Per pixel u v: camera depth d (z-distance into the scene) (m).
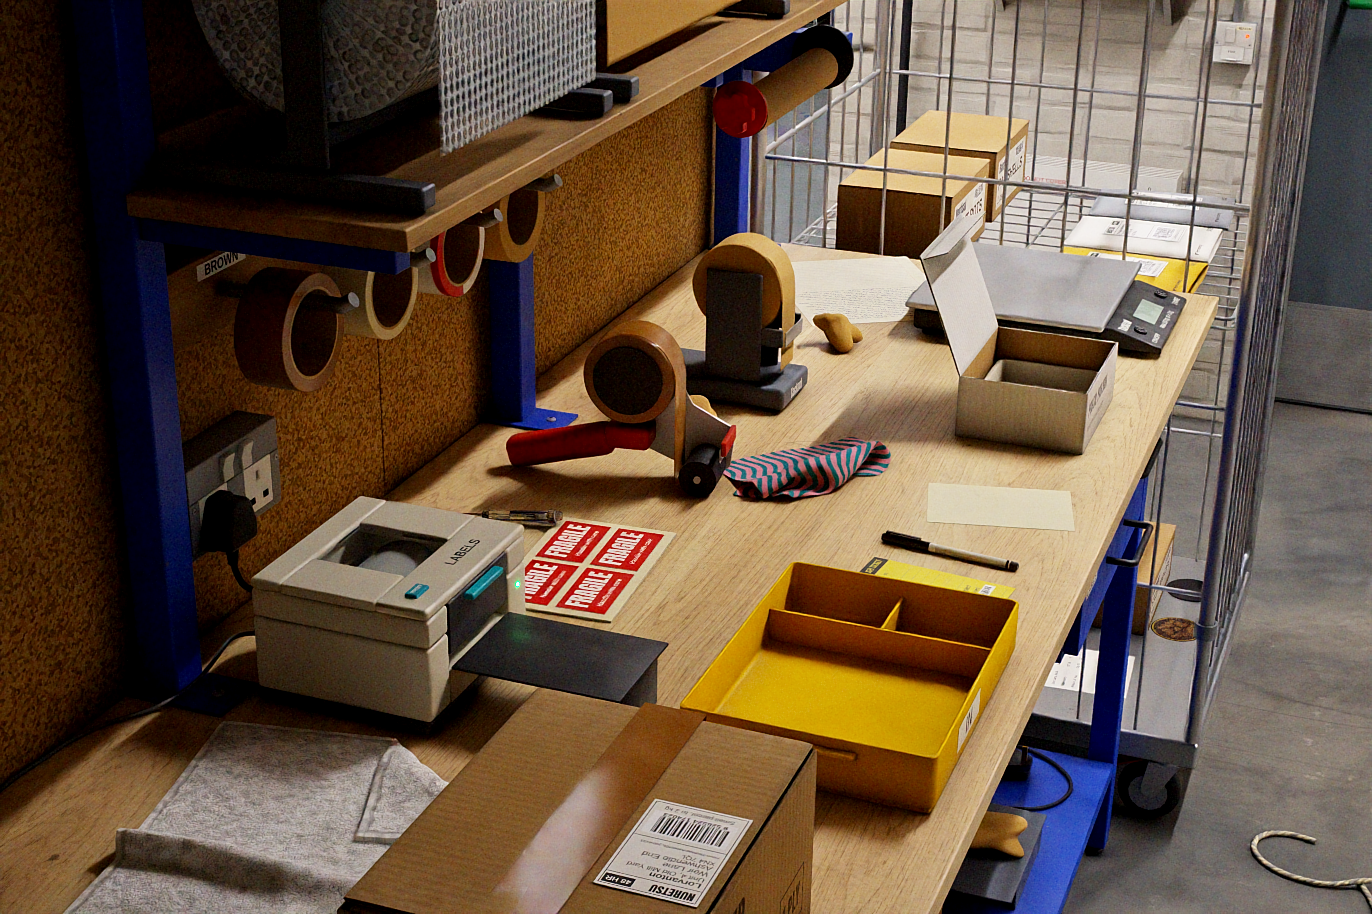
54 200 1.617
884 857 1.591
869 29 4.835
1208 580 3.074
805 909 1.501
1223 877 3.140
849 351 2.648
